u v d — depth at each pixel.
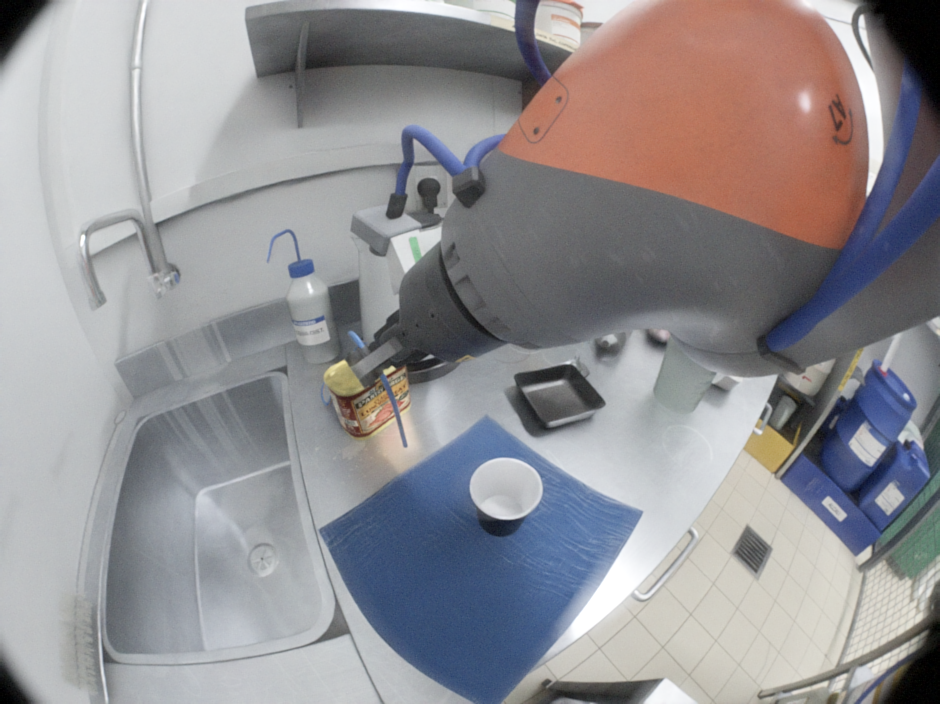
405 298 0.181
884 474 0.403
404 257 0.198
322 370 0.489
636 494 0.290
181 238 0.374
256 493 0.520
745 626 0.556
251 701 0.113
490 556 0.251
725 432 0.342
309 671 0.152
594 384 0.446
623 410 0.398
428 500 0.302
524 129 0.088
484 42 0.302
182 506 0.418
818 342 0.067
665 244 0.070
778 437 1.055
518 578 0.231
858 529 0.485
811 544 0.681
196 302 0.442
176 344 0.437
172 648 0.182
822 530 0.701
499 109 0.526
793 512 0.868
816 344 0.068
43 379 0.182
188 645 0.217
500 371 0.478
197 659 0.128
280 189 0.432
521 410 0.408
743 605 0.633
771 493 1.007
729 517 0.984
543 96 0.079
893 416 0.383
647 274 0.081
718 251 0.060
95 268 0.286
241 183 0.375
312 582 0.391
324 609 0.203
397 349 0.202
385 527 0.275
